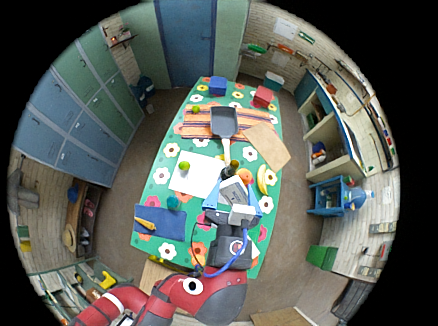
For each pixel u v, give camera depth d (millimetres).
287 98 1695
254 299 1069
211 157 608
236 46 699
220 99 692
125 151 1429
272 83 1560
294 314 730
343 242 713
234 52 802
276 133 644
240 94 709
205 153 612
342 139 687
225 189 317
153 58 988
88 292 501
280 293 1062
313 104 1150
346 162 624
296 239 1216
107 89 674
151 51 842
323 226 1215
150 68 1191
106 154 1086
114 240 1217
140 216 550
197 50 869
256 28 542
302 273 1105
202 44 760
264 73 1620
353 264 376
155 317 143
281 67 1260
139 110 1349
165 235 536
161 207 559
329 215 1114
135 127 1436
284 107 1623
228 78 1270
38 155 231
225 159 586
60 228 718
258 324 741
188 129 636
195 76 1357
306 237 1214
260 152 611
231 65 1028
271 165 598
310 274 1086
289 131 1510
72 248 751
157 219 549
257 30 586
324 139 1187
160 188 579
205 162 602
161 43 716
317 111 1118
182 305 155
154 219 549
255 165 601
